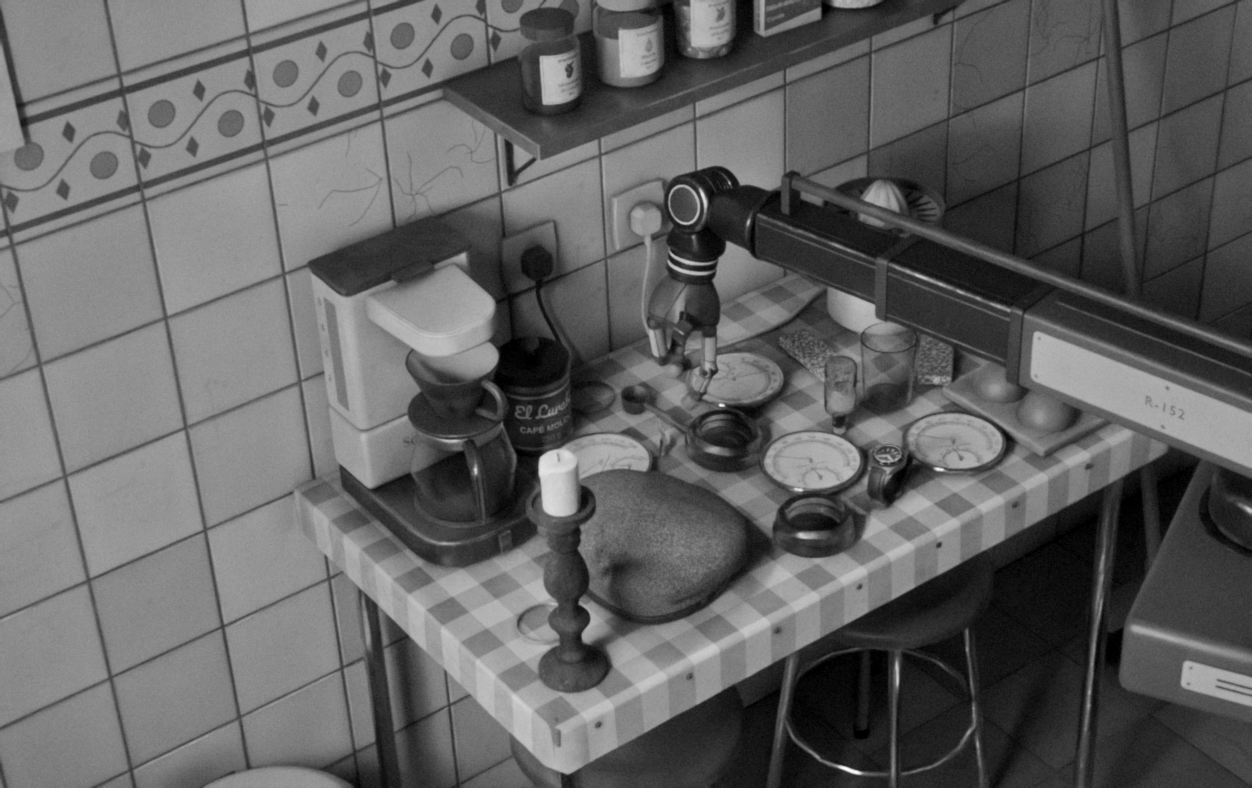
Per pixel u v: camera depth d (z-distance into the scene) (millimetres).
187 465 2613
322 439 2719
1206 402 2178
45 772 2687
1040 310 2287
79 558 2577
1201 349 2211
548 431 2740
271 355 2616
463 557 2568
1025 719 3442
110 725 2716
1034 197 3362
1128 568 3739
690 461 2739
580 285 2869
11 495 2484
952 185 3234
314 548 2790
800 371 2897
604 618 2495
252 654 2805
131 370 2507
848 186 2976
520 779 3229
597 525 2486
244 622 2773
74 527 2554
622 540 2466
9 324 2387
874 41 3002
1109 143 3416
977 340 2357
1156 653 2119
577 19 2674
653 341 2659
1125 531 3822
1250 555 2191
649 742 2749
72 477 2522
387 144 2586
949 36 3089
